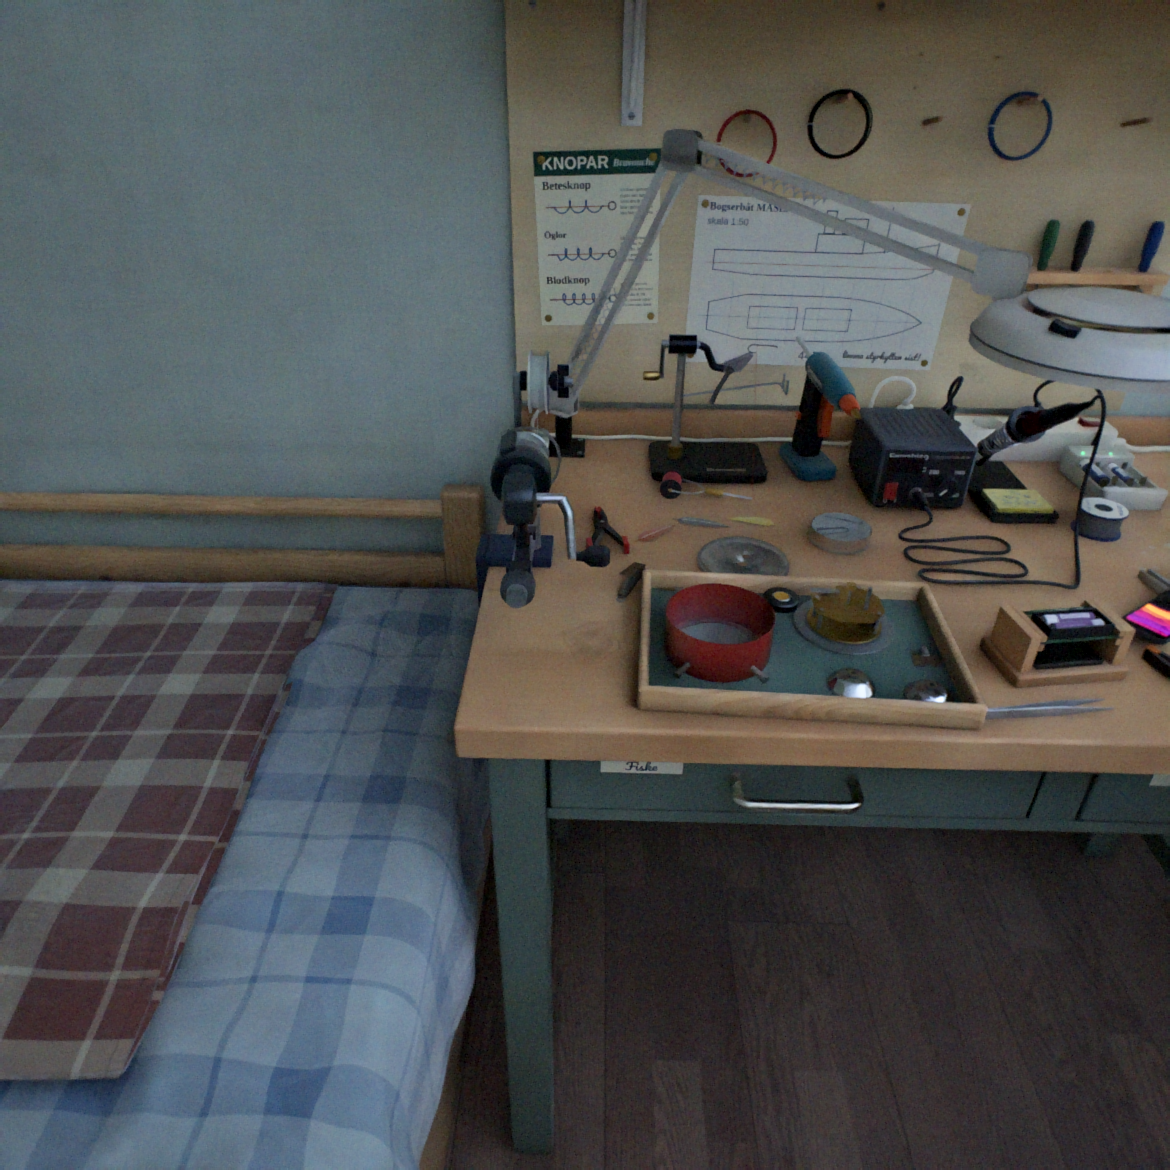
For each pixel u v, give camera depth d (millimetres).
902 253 761
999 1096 1162
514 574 718
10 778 880
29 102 1002
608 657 756
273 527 1295
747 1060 1201
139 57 975
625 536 911
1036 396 1089
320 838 836
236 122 1007
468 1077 1179
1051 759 679
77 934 714
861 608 767
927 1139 1117
